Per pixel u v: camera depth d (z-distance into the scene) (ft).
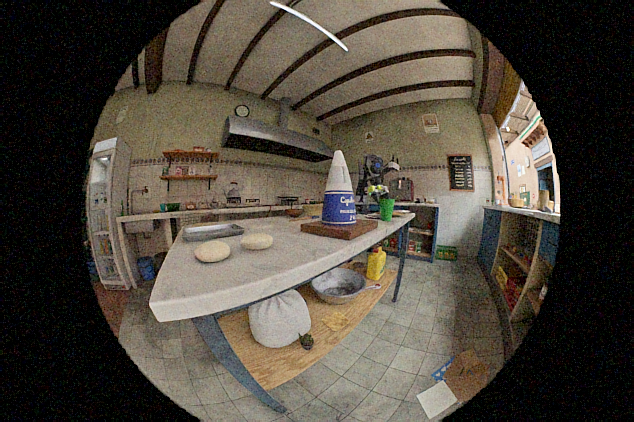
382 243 8.357
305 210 3.114
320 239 1.226
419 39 1.927
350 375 1.486
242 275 0.565
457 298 2.802
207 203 4.723
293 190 9.397
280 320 1.483
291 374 0.996
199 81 3.866
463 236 5.680
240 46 2.769
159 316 0.197
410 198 7.011
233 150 6.393
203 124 4.926
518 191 5.831
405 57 3.214
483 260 3.624
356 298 2.702
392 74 4.849
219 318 1.747
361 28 2.212
